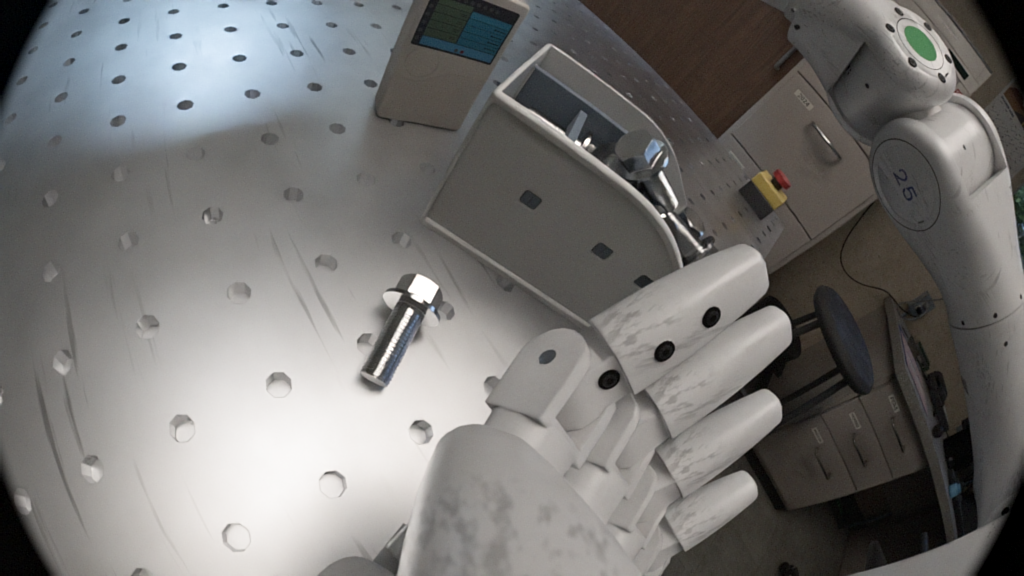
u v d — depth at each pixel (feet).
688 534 0.264
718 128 4.903
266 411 0.519
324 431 0.551
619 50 2.474
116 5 0.657
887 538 4.291
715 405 0.230
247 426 0.494
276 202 0.693
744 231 1.850
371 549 0.494
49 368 0.340
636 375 0.190
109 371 0.406
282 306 0.610
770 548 4.045
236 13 0.888
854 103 0.690
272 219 0.673
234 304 0.567
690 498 0.282
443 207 0.808
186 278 0.539
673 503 0.288
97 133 0.525
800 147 3.278
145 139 0.589
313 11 1.062
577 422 0.195
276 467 0.488
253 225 0.647
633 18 5.120
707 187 1.867
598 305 0.868
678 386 0.224
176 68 0.715
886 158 0.630
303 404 0.554
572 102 0.829
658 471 0.259
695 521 0.266
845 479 3.524
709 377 0.223
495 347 0.784
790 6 0.694
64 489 0.284
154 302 0.491
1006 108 2.210
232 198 0.647
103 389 0.389
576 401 0.189
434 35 0.788
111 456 0.356
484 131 0.661
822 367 4.468
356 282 0.703
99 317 0.426
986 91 2.406
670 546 0.265
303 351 0.594
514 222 0.781
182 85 0.689
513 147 0.668
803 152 3.272
